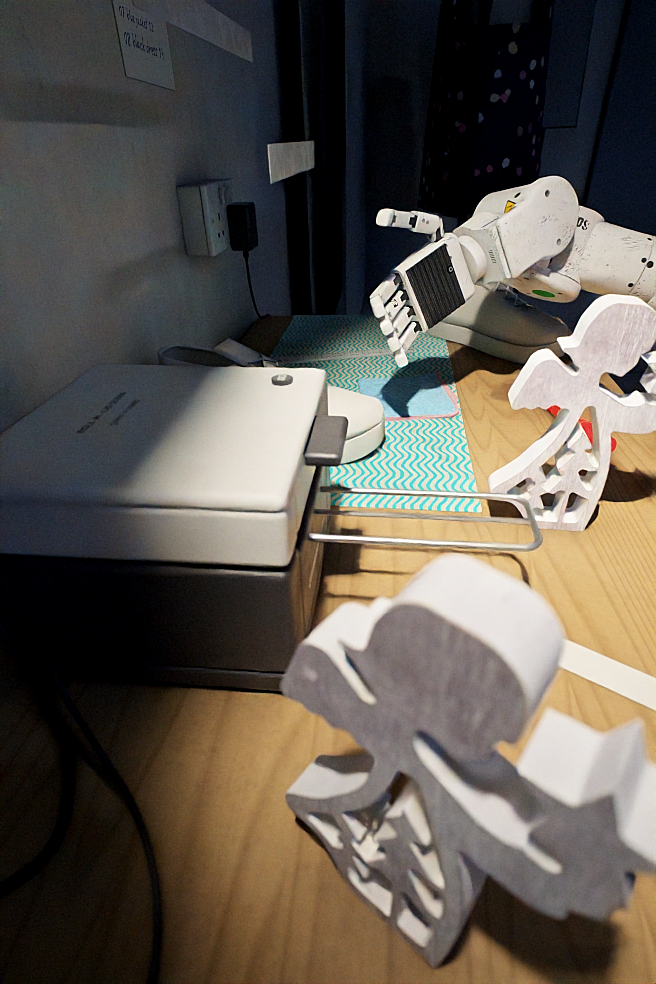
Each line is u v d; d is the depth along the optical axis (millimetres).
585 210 662
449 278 632
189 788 309
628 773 140
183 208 743
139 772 318
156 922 255
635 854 137
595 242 672
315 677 199
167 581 311
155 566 310
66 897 268
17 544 307
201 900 265
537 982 239
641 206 2194
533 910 260
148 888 270
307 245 1791
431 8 1971
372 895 257
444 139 1540
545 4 1391
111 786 312
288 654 334
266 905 263
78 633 343
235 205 807
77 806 303
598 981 239
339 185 2116
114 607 327
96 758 326
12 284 431
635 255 664
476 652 140
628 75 1991
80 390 396
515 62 1407
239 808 300
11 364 432
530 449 486
